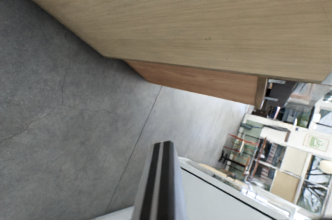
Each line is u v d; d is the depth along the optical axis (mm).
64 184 883
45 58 651
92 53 801
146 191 62
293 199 5420
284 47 308
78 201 995
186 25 363
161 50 524
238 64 421
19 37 572
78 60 757
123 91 1035
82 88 811
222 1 271
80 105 828
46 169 781
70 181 908
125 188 1359
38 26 605
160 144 95
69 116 798
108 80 920
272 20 266
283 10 244
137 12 392
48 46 648
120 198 1342
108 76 913
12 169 668
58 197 876
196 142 2576
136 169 1411
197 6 302
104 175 1113
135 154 1336
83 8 478
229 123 4518
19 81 606
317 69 326
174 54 513
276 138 6151
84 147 919
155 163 78
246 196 1169
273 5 243
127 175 1329
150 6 354
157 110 1413
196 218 1284
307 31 259
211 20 320
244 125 6642
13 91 601
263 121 6547
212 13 303
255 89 630
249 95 702
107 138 1039
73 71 753
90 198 1069
